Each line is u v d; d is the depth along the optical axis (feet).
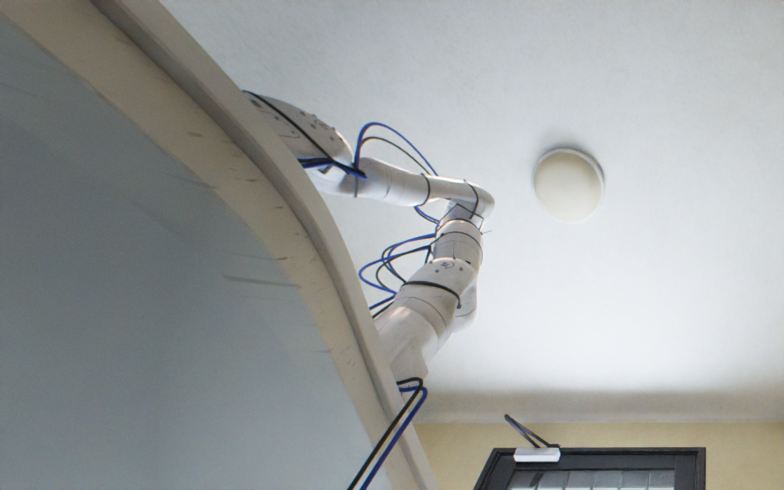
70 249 1.440
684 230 6.904
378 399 1.716
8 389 1.727
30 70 1.109
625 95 5.804
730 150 6.243
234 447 1.883
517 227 6.859
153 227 1.379
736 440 8.530
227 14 5.654
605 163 6.337
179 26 1.197
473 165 6.285
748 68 5.608
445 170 6.305
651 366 8.331
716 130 6.087
